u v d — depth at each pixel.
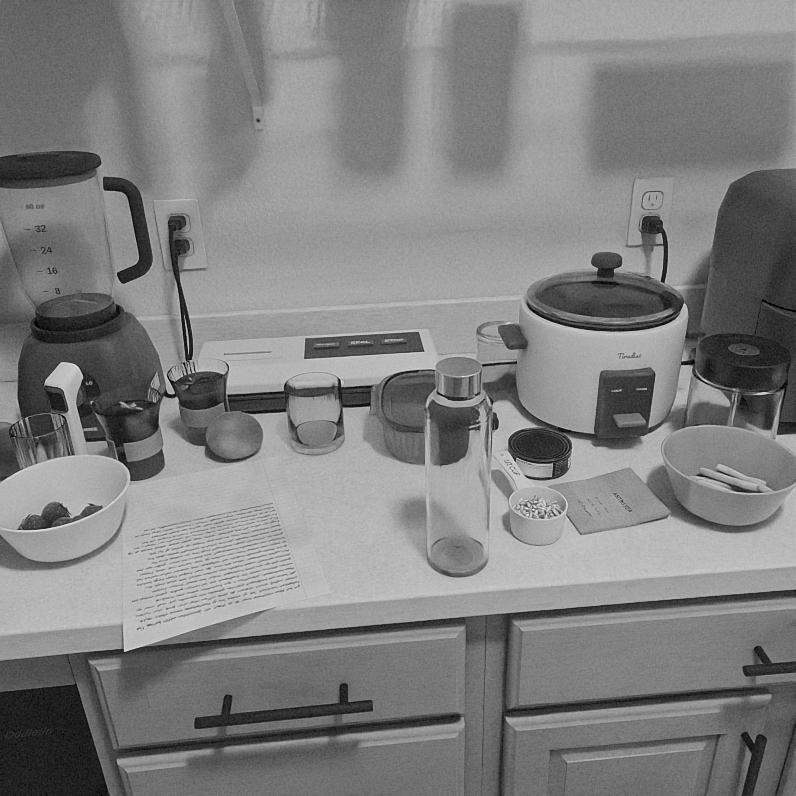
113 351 1.060
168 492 0.976
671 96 1.205
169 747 0.884
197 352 1.300
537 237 1.287
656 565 0.826
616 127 1.218
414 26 1.124
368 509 0.932
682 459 0.947
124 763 0.870
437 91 1.167
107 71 1.112
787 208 0.987
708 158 1.255
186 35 1.101
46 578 0.833
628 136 1.226
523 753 0.922
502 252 1.293
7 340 1.259
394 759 0.905
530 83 1.175
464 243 1.280
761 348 0.966
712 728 0.934
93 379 1.055
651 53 1.173
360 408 1.172
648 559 0.835
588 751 0.942
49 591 0.814
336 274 1.282
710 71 1.194
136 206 1.028
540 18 1.136
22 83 1.109
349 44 1.126
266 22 1.103
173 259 1.156
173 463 1.041
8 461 0.991
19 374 1.059
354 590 0.801
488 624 0.851
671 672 0.883
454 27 1.130
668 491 0.951
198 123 1.155
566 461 0.980
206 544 0.877
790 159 1.270
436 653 0.834
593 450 1.043
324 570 0.832
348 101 1.161
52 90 1.117
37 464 0.910
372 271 1.286
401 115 1.178
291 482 0.990
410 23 1.121
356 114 1.171
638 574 0.813
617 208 1.278
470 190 1.240
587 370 1.008
